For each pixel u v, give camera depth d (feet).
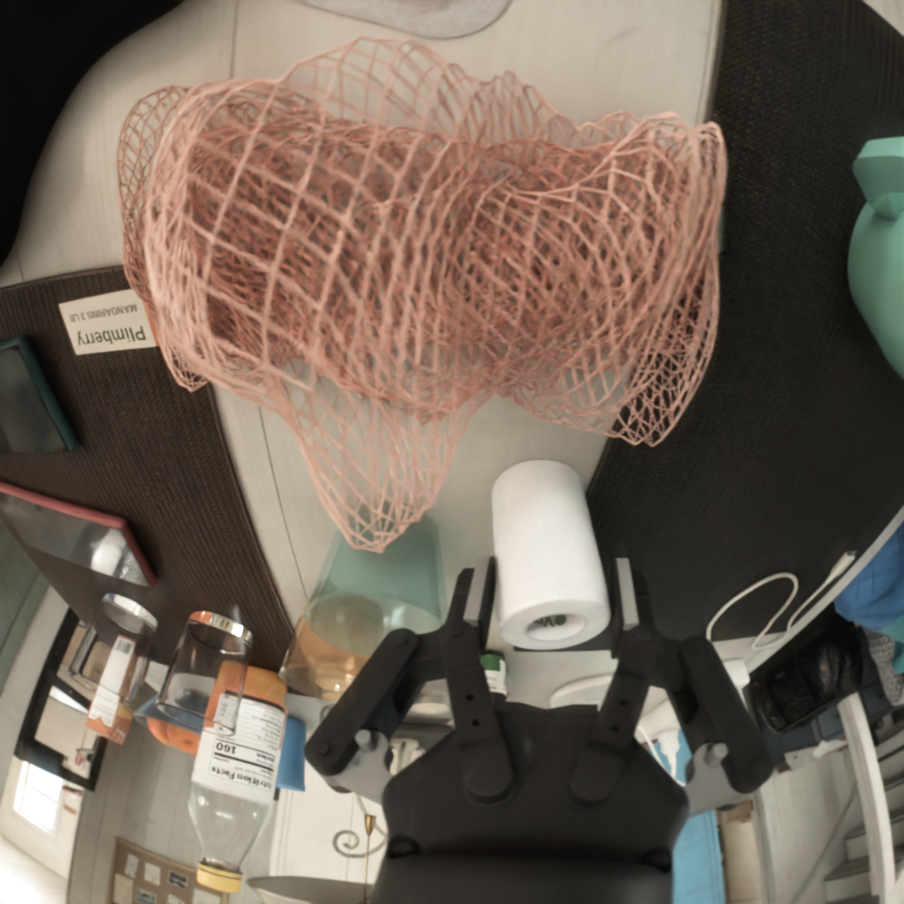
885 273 0.326
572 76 0.348
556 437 0.654
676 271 0.274
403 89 0.365
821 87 0.284
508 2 0.296
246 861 4.230
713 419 0.615
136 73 0.310
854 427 0.612
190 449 0.676
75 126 0.334
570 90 0.359
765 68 0.293
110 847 3.603
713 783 0.287
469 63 0.346
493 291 0.499
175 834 4.245
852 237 0.392
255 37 0.310
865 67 0.238
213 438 0.660
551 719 0.373
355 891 1.280
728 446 0.650
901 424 0.599
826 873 3.257
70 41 0.218
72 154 0.359
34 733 3.057
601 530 0.777
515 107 0.376
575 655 1.140
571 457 0.678
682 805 0.265
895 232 0.295
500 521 0.635
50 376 0.576
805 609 1.055
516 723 0.374
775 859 3.970
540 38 0.322
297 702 1.506
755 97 0.321
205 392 0.603
